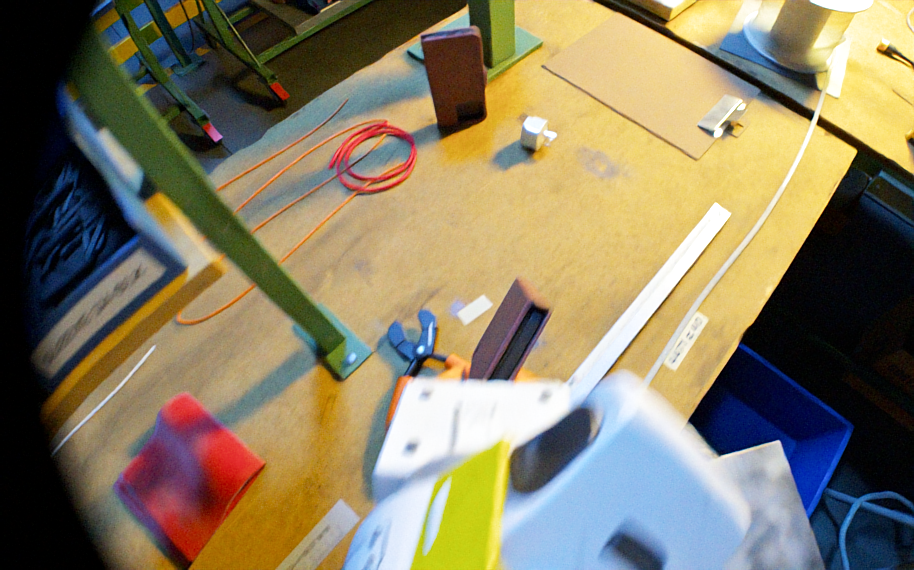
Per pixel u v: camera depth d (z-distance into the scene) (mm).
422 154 687
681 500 122
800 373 1482
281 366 527
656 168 704
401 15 2223
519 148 705
